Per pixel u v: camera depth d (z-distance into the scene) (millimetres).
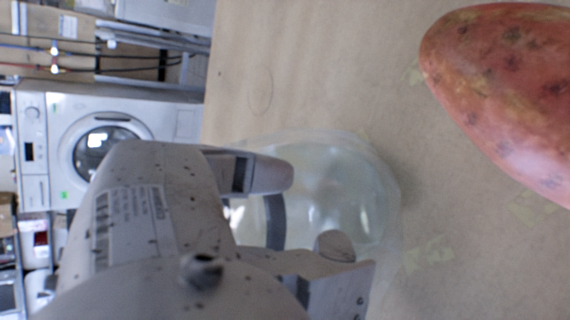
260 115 506
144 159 88
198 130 2127
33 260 4311
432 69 171
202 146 159
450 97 166
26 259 4649
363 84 330
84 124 1684
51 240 4747
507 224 221
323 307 96
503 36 140
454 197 253
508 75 138
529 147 140
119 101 1780
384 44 307
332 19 366
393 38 298
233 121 589
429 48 171
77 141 1704
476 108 153
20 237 4498
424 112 273
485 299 234
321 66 383
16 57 1725
